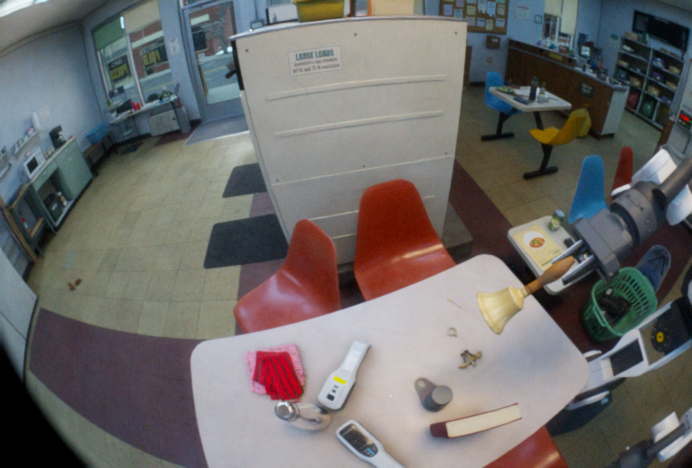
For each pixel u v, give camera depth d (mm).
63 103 1872
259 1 3296
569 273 311
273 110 921
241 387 485
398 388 531
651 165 283
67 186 1825
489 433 393
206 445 293
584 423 573
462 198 2288
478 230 1964
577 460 457
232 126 3769
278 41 791
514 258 1710
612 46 4831
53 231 1376
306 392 508
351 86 955
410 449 381
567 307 1314
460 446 375
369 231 1170
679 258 1332
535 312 682
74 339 639
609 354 475
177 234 1860
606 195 2203
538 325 642
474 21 4385
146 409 585
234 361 550
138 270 1456
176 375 881
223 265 1651
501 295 349
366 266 1182
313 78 901
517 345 600
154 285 1384
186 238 1835
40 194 1305
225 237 1881
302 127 993
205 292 1438
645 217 256
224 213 2127
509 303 334
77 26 1799
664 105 3730
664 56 3351
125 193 2310
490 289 778
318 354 609
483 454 343
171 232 1871
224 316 1314
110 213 1973
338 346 635
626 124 3915
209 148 3195
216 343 585
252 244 1840
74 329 711
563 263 319
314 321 699
